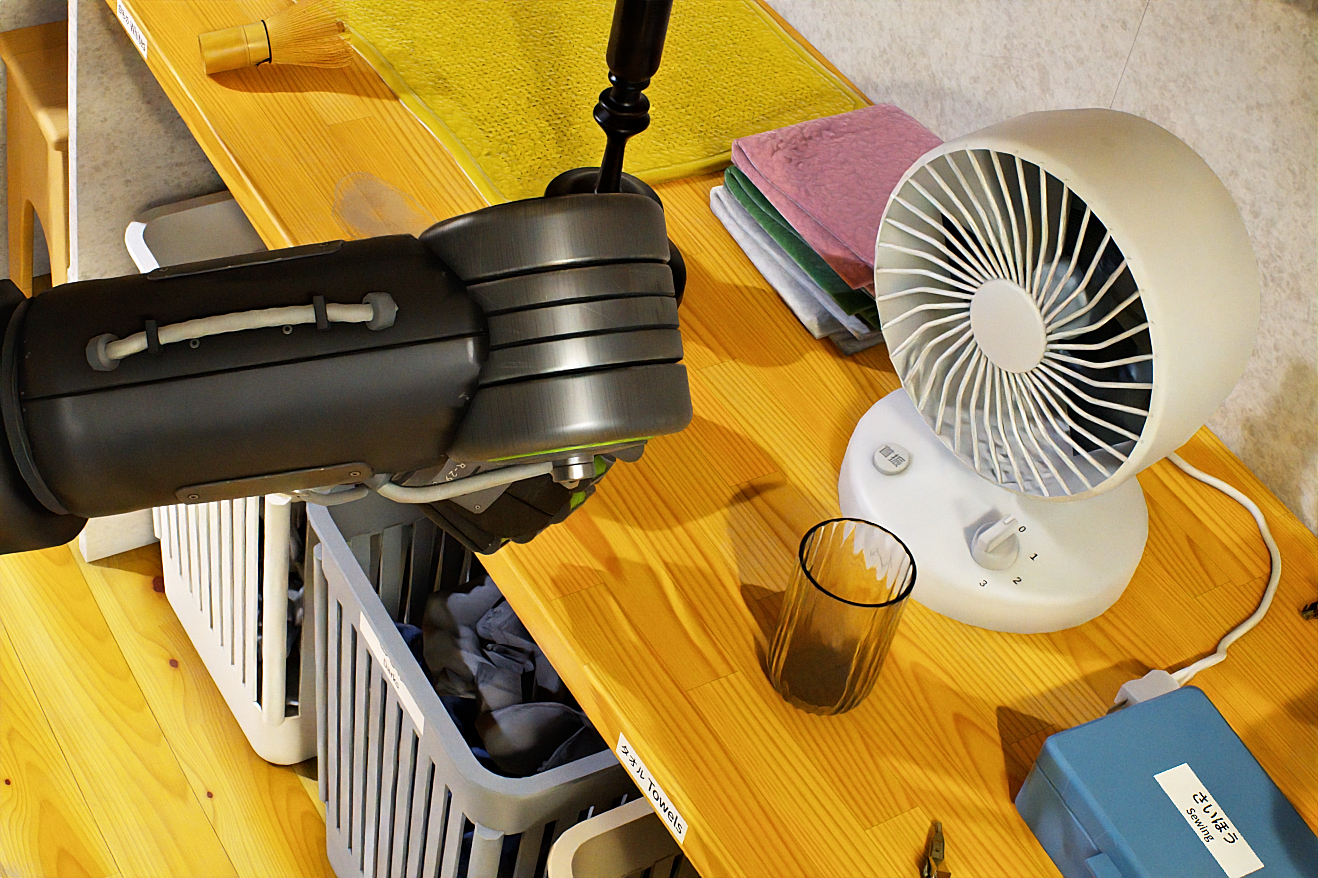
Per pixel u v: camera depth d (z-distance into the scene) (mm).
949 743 1119
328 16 1550
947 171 1163
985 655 1174
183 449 676
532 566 1165
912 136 1451
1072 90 1410
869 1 1581
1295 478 1315
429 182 1421
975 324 1124
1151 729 1070
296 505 1921
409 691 1527
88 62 1771
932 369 1167
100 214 1895
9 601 2141
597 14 1621
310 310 666
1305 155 1240
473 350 672
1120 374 1131
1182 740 1067
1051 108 1434
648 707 1101
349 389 672
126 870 1917
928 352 1167
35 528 689
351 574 1601
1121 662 1189
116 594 2179
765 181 1382
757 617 1166
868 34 1593
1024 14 1432
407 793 1660
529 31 1585
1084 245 1121
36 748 2004
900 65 1569
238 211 1944
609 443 687
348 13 1558
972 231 1213
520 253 671
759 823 1055
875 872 1043
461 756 1486
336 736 1806
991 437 1148
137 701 2076
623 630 1140
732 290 1390
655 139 1502
